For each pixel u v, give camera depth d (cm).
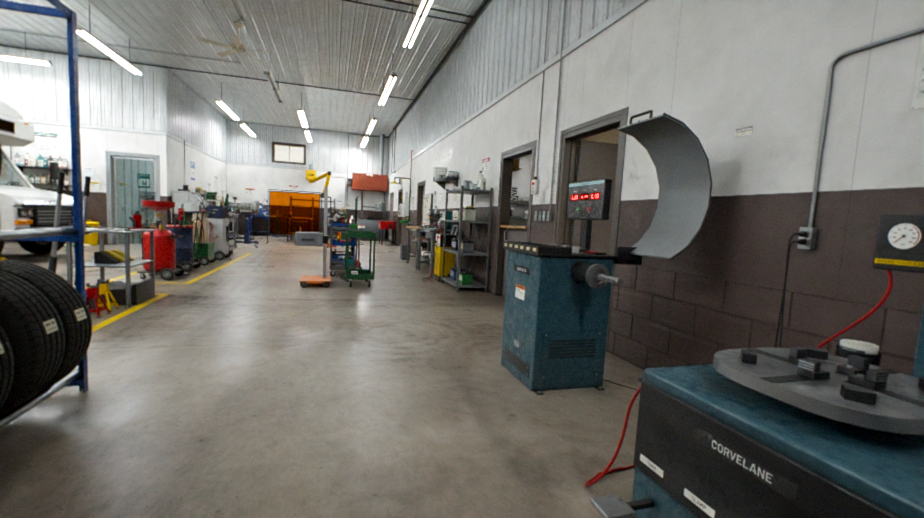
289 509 158.0
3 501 154.4
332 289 621.4
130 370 281.4
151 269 510.9
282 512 156.2
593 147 461.9
